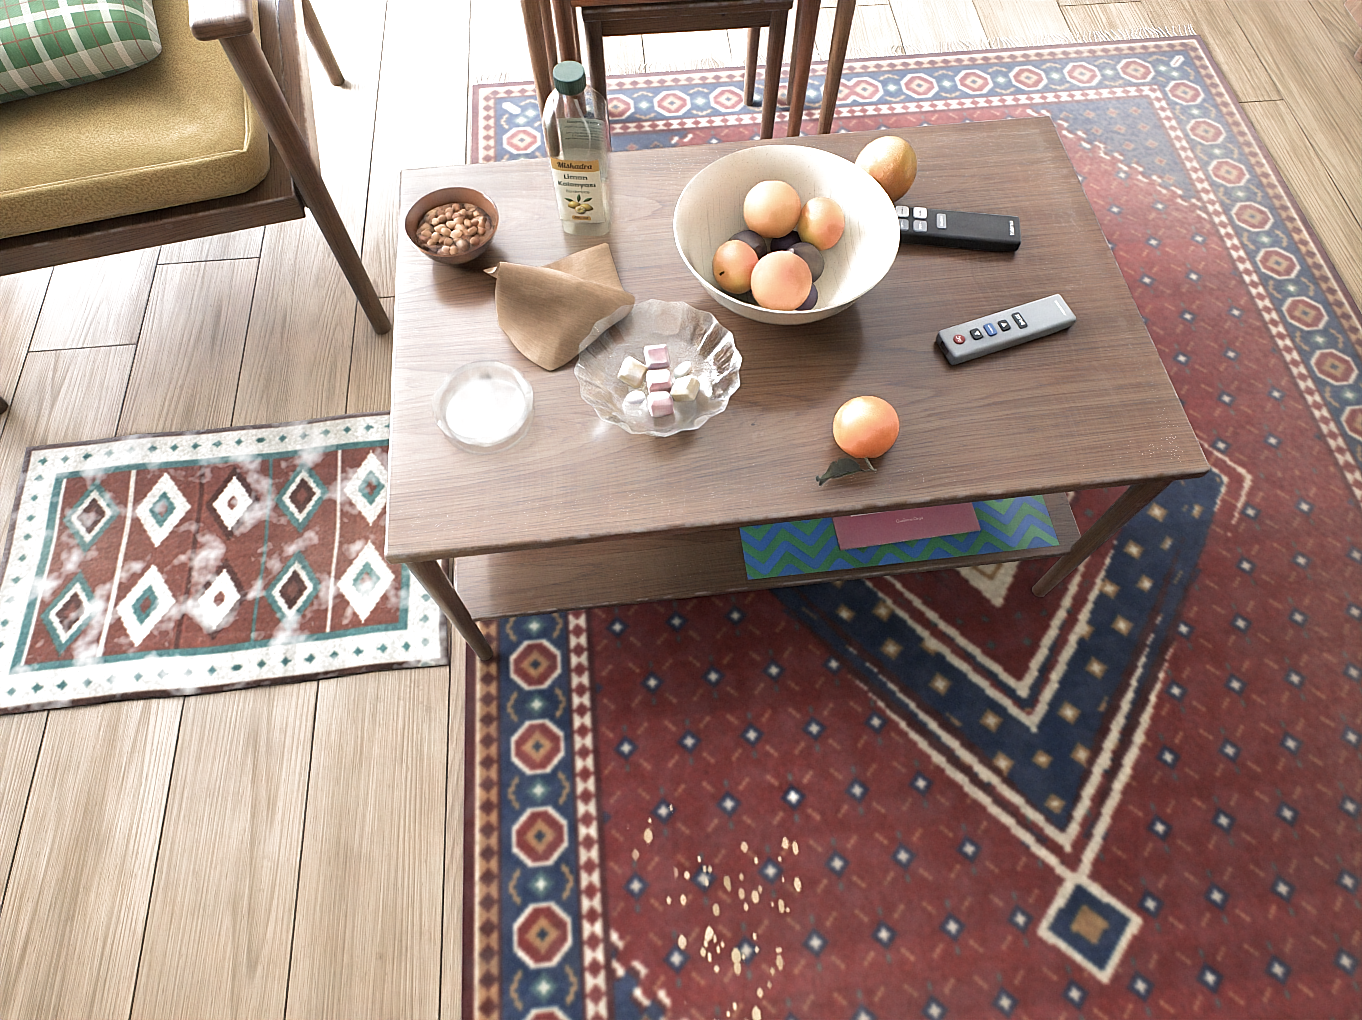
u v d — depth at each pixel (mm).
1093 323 993
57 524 1359
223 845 1149
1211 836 1145
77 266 1606
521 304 938
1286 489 1381
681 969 1076
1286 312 1543
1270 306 1550
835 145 1126
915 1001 1059
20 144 1146
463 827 1153
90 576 1321
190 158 1166
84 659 1260
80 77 1140
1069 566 1190
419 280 1024
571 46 1375
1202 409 1450
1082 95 1804
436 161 1730
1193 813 1158
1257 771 1183
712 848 1139
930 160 1114
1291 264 1594
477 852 1138
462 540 870
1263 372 1484
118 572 1324
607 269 1024
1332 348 1507
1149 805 1163
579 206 1004
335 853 1144
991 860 1132
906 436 925
